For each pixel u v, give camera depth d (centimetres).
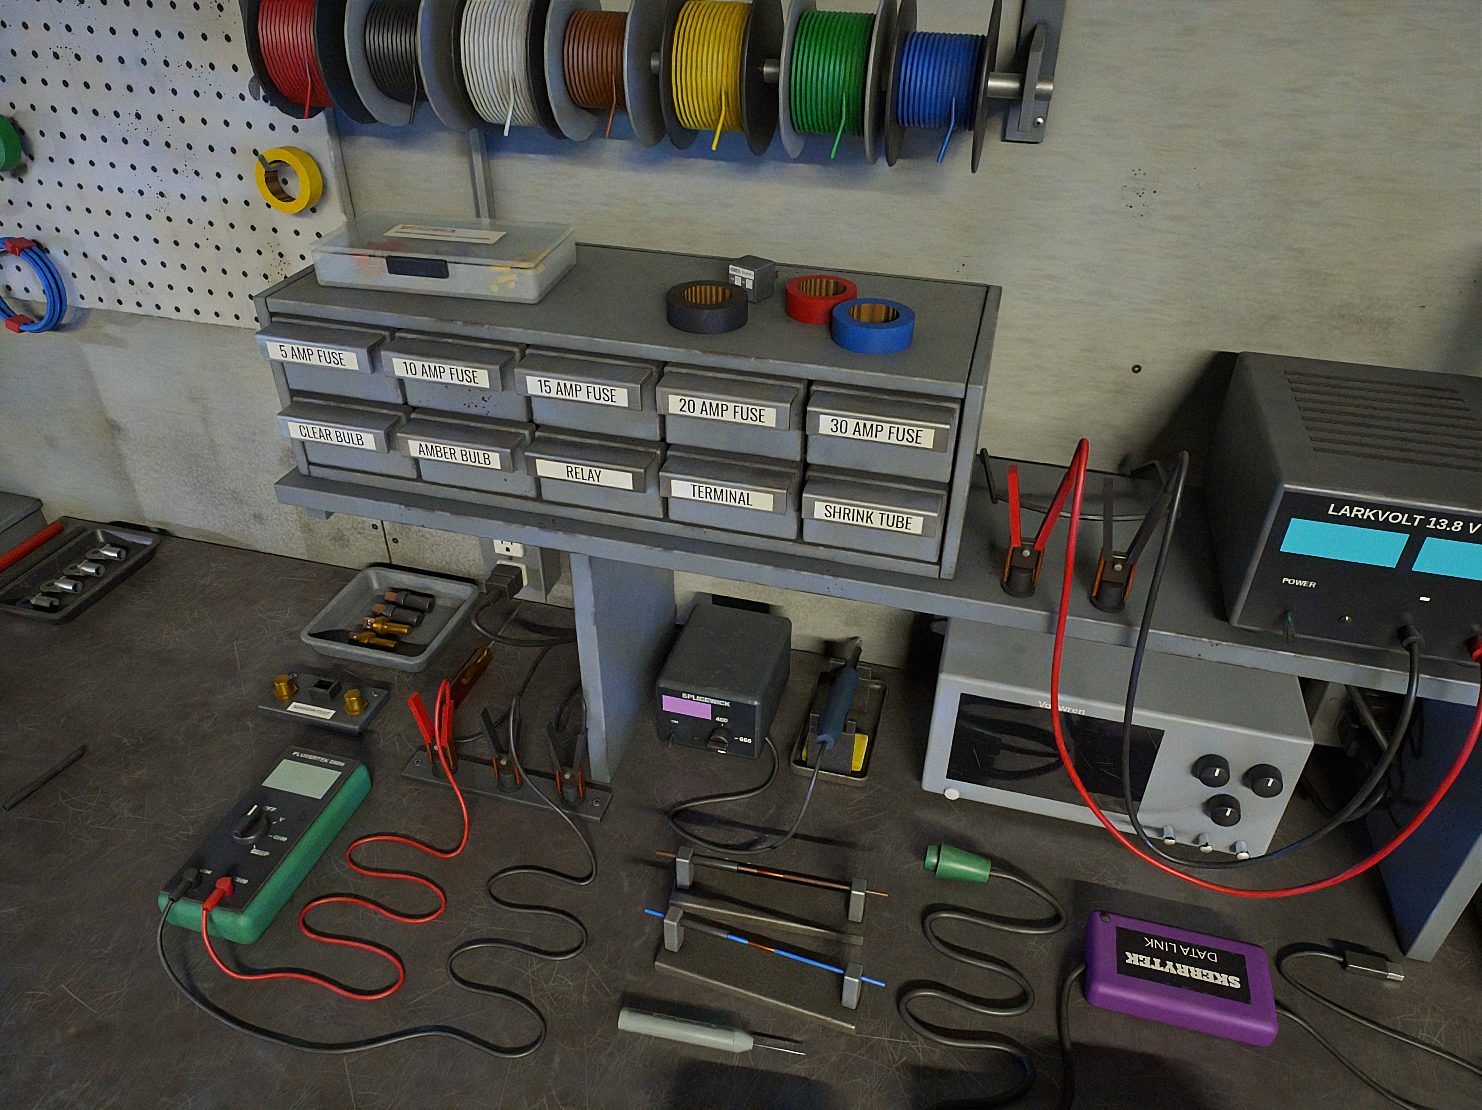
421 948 86.8
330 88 78.9
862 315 77.8
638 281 86.1
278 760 98.3
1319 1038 80.4
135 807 98.9
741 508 77.7
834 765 101.6
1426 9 72.5
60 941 87.0
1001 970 85.0
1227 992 80.9
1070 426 96.2
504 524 85.8
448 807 99.4
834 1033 81.0
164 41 97.0
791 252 94.2
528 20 72.6
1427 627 69.7
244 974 84.0
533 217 99.0
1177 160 81.8
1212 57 77.4
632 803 100.0
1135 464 96.6
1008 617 77.6
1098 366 92.4
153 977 84.3
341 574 130.3
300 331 81.2
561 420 80.8
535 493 85.6
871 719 109.2
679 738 105.3
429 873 93.0
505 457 80.9
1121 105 80.7
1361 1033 81.5
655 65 75.9
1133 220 85.1
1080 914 90.2
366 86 78.9
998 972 85.1
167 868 93.2
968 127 71.8
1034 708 91.0
